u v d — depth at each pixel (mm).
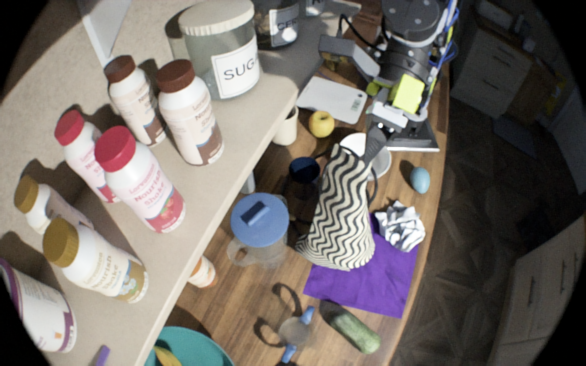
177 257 283
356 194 379
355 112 893
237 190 339
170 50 403
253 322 592
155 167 231
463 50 1985
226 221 724
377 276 643
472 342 1218
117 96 271
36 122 213
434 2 207
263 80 425
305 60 452
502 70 1695
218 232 708
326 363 537
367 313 598
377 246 683
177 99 249
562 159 1949
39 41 167
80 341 216
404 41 263
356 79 1010
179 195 292
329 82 971
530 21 1439
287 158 823
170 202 269
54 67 209
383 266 655
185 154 317
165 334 527
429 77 295
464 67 1914
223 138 365
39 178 241
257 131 370
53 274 257
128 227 300
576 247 721
